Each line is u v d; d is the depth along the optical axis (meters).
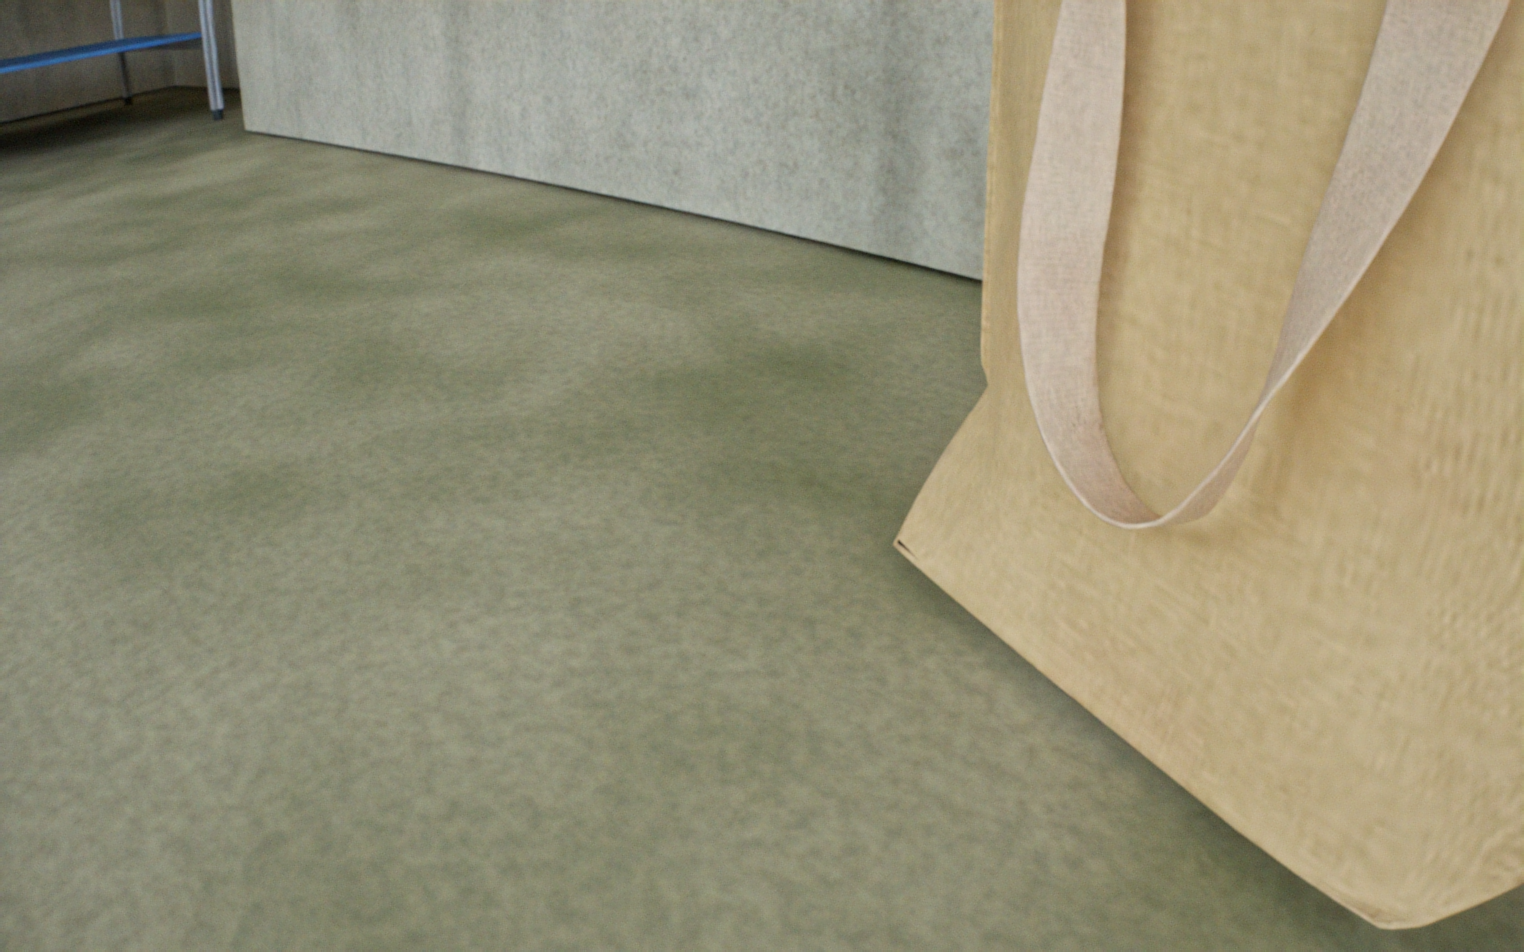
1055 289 0.412
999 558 0.509
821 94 1.115
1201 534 0.390
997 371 0.532
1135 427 0.419
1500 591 0.288
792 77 1.135
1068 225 0.405
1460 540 0.295
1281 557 0.354
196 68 3.577
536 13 1.402
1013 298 0.493
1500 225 0.256
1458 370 0.279
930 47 1.004
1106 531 0.441
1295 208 0.321
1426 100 0.250
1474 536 0.291
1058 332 0.415
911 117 1.046
